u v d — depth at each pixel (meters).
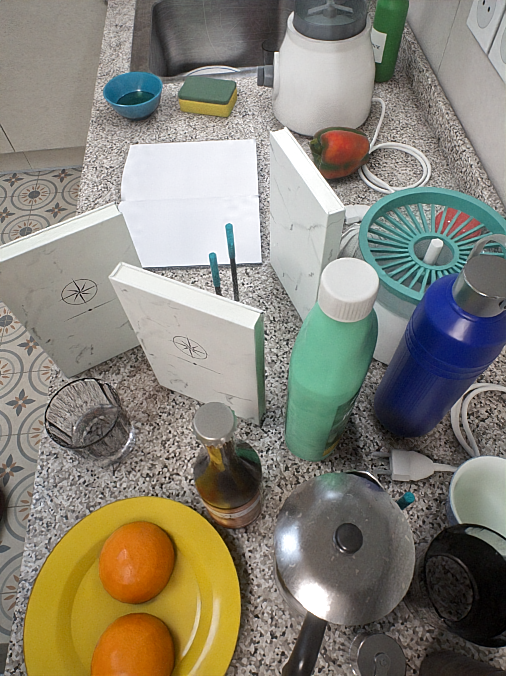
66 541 0.461
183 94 0.827
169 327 0.417
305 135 0.795
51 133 1.932
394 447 0.517
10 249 0.410
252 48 1.189
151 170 0.747
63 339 0.516
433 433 0.524
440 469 0.492
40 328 0.485
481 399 0.543
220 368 0.445
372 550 0.307
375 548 0.307
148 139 0.815
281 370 0.571
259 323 0.373
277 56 0.755
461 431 0.524
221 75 0.905
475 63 0.678
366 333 0.340
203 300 0.373
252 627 0.433
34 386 1.575
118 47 0.979
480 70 0.666
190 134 0.819
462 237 0.493
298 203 0.475
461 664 0.353
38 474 0.514
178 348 0.448
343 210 0.420
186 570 0.456
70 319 0.498
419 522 0.476
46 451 0.528
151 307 0.399
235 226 0.680
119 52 0.969
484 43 0.634
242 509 0.402
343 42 0.681
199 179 0.734
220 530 0.478
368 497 0.327
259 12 1.125
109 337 0.554
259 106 0.855
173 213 0.694
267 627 0.433
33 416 1.518
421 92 0.828
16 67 1.698
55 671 0.408
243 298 0.630
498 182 0.647
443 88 0.782
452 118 0.738
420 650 0.420
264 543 0.470
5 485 1.404
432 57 0.812
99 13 1.574
